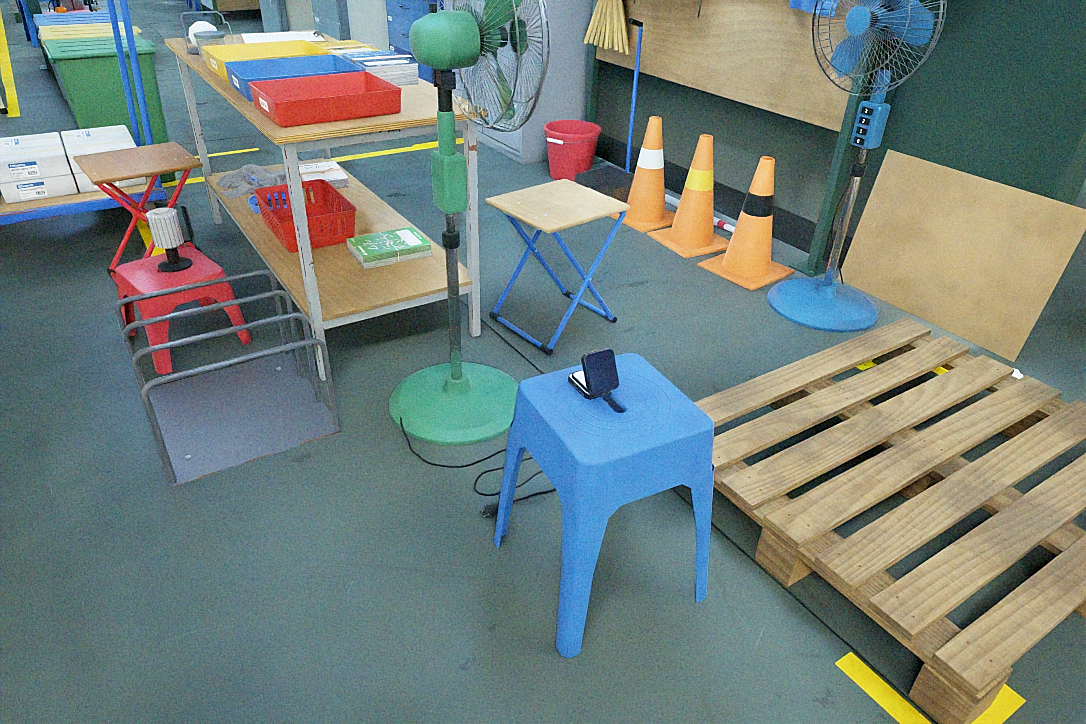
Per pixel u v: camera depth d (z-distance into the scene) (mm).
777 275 2922
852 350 2202
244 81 2018
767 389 2012
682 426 1335
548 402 1385
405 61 2292
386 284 2308
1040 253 2336
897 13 2073
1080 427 1909
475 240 2283
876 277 2802
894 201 2707
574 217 2221
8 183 2778
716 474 1739
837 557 1504
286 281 2304
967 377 2096
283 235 2441
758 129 3186
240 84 2070
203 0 7887
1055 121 2229
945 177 2548
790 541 1553
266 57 2273
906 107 2606
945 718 1335
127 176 2409
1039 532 1583
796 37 2782
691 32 3216
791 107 2888
